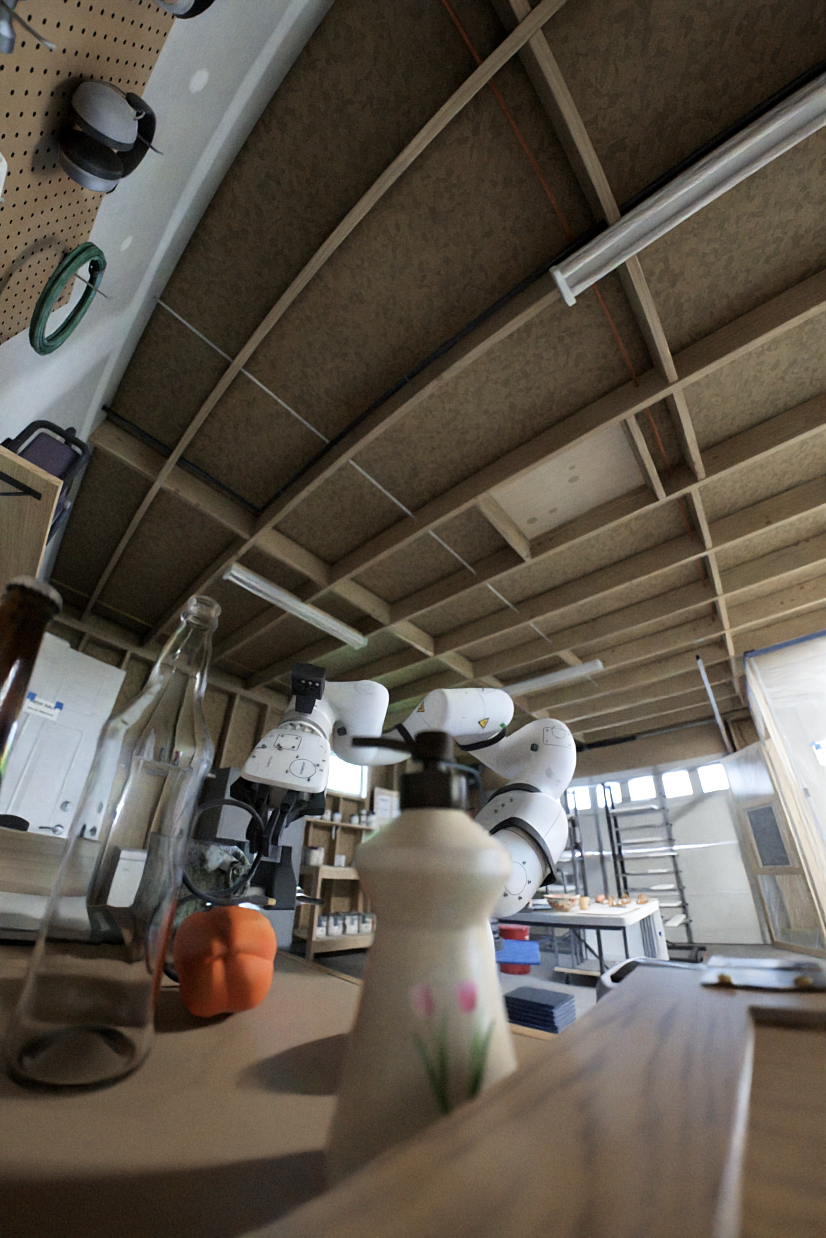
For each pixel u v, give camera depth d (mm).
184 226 1053
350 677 4108
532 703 4543
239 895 347
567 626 3272
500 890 140
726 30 688
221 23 491
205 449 1956
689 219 1060
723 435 1723
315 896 3398
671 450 1830
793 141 731
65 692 2229
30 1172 80
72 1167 87
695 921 3772
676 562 2277
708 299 1253
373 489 2174
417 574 2786
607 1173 53
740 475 1902
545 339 1458
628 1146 59
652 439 1791
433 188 1066
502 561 2492
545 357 1520
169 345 1497
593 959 2973
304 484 1993
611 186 1018
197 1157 103
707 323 1324
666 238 1116
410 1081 97
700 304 1272
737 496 2021
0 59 248
